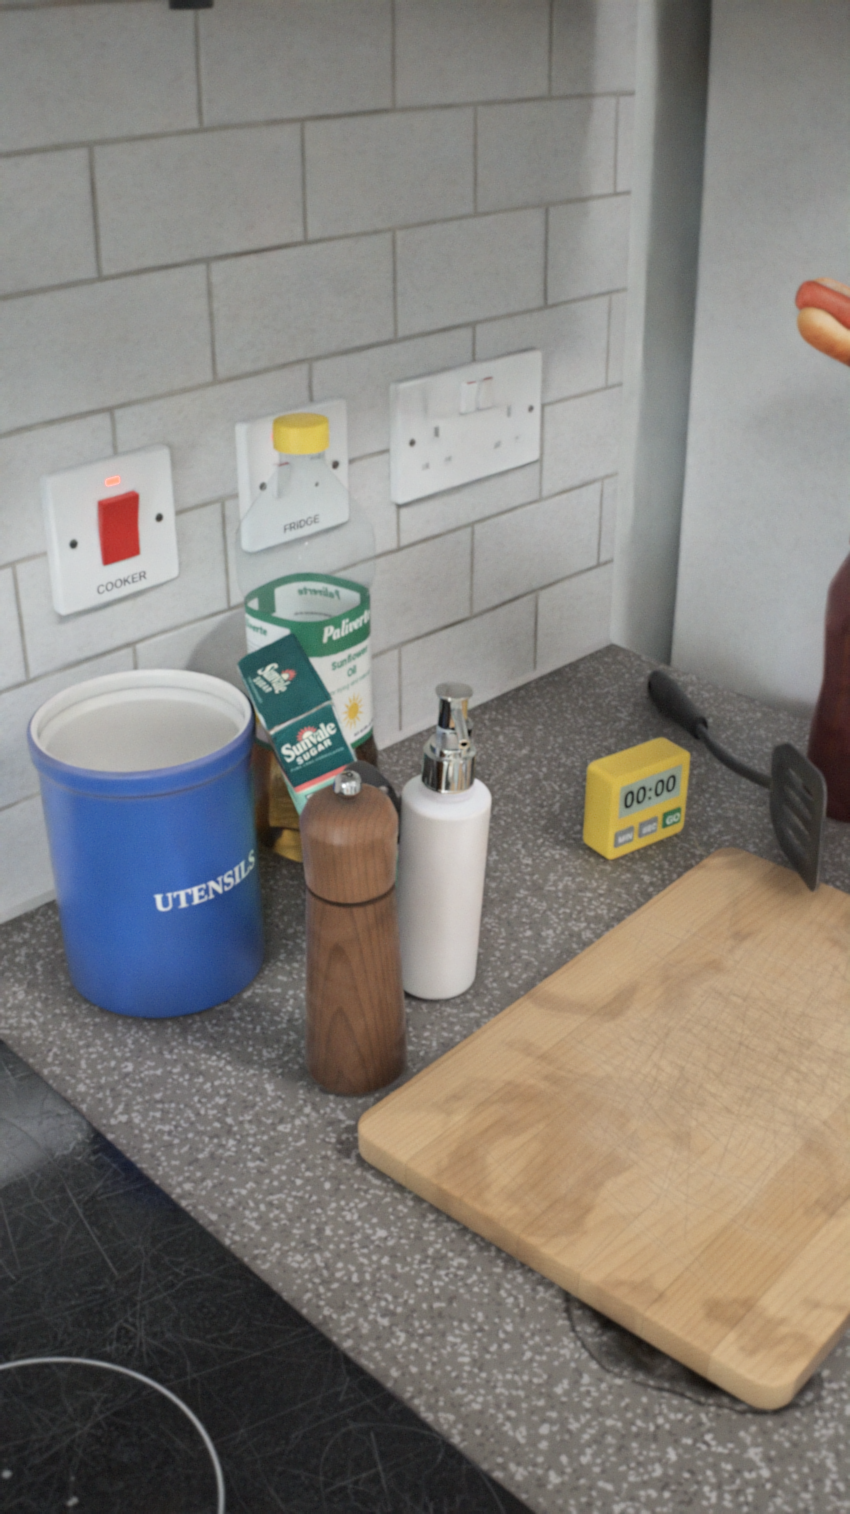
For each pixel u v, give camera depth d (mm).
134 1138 745
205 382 887
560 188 1042
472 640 1144
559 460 1144
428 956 826
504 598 1154
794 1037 784
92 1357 615
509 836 1000
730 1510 552
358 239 930
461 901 810
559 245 1062
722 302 1107
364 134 904
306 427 855
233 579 956
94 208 793
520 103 986
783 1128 722
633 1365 617
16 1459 567
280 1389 602
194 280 855
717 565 1197
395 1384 611
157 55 784
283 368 925
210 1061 799
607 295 1118
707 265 1105
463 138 962
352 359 962
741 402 1126
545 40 981
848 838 992
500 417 1066
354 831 702
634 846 981
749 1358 598
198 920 807
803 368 1075
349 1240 685
